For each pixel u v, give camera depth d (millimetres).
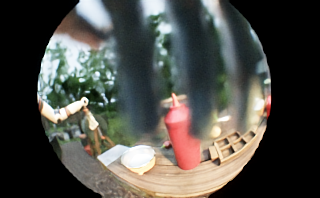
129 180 93
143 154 243
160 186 68
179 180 77
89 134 706
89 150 842
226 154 73
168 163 167
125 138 1937
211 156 101
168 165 160
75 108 309
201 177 56
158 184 77
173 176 100
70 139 1187
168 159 189
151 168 156
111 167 147
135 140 1739
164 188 58
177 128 127
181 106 150
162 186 67
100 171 404
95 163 571
